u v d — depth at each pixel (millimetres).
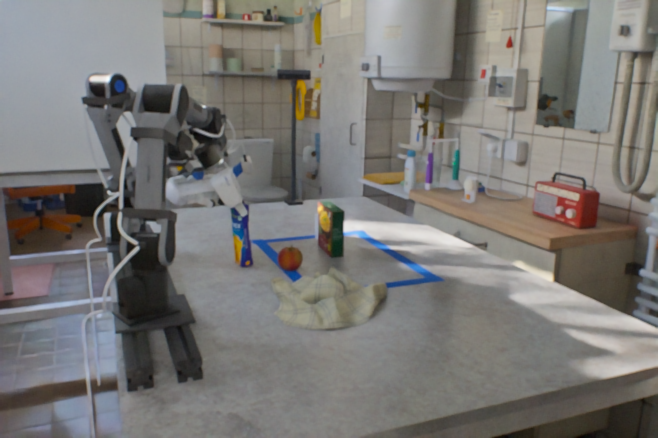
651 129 1700
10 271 3284
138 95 1050
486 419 875
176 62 4223
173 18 4145
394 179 2779
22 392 2318
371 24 2492
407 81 2495
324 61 3338
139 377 872
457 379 929
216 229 1811
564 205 1851
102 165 2529
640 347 1054
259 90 4523
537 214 1975
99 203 5134
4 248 3245
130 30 2447
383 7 2421
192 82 4302
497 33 2381
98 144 2502
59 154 2451
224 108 4444
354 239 1728
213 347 1023
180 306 1085
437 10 2395
